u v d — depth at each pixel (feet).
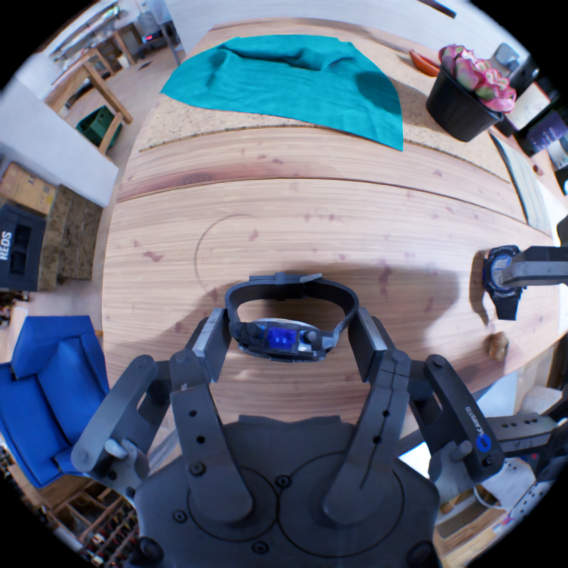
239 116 0.477
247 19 0.639
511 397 0.818
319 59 0.439
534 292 0.409
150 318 0.445
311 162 0.470
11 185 0.940
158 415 0.219
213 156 0.480
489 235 0.439
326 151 0.472
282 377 0.425
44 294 3.454
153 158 0.490
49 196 1.955
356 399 0.414
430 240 0.443
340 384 0.419
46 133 1.208
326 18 0.629
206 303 0.444
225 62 0.444
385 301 0.433
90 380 2.029
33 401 1.367
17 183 1.072
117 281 0.457
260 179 0.479
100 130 3.050
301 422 0.175
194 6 0.403
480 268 0.431
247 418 0.179
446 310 0.425
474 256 0.435
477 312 0.420
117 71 4.674
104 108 2.800
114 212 0.478
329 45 0.474
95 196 3.105
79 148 2.207
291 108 0.471
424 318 0.426
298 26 0.593
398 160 0.466
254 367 0.429
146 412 0.219
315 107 0.470
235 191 0.467
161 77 4.101
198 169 0.478
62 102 1.287
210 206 0.465
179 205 0.469
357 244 0.447
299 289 0.392
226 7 0.492
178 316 0.443
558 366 2.533
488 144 0.460
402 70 0.507
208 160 0.480
